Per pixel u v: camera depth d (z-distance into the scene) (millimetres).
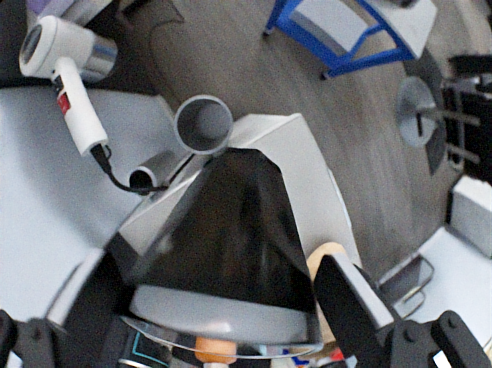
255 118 507
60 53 117
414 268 1083
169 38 830
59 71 126
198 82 949
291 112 1053
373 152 1181
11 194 107
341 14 588
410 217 1448
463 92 456
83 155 168
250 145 243
